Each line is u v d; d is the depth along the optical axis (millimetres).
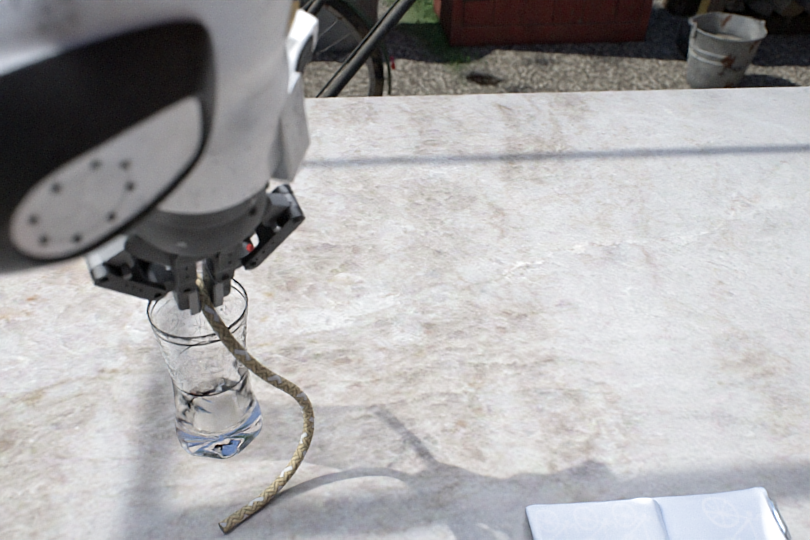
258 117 316
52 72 208
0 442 645
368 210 922
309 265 838
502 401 694
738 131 1099
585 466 641
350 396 694
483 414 682
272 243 478
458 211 925
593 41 3423
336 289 808
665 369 731
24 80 203
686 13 3719
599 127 1098
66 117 211
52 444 644
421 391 701
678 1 3675
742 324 782
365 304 791
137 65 224
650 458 649
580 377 720
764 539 578
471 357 736
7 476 619
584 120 1113
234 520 585
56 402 680
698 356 745
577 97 1169
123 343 738
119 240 424
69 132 212
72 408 675
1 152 203
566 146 1053
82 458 634
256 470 630
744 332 773
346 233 885
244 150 325
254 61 281
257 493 613
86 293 793
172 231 378
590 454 651
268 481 622
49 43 209
